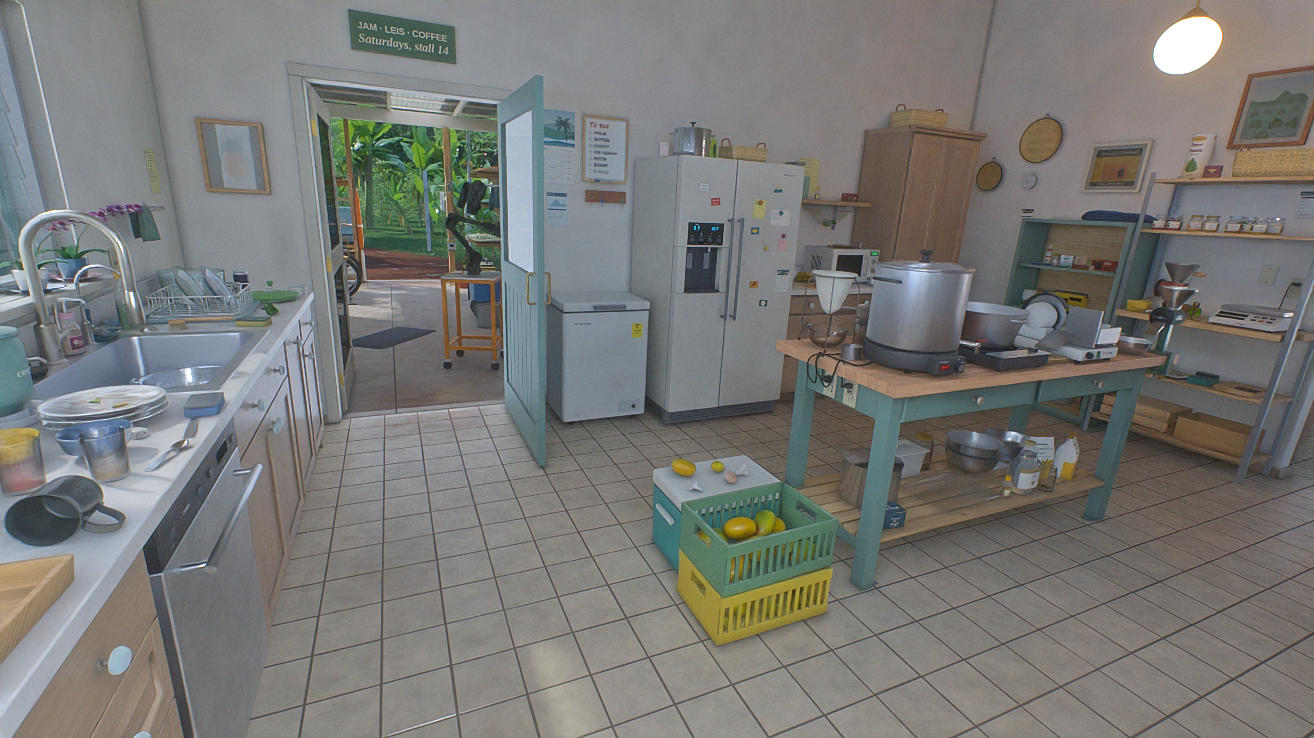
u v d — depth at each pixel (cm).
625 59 387.6
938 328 207.4
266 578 183.1
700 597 207.0
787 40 432.5
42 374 161.1
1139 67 411.4
